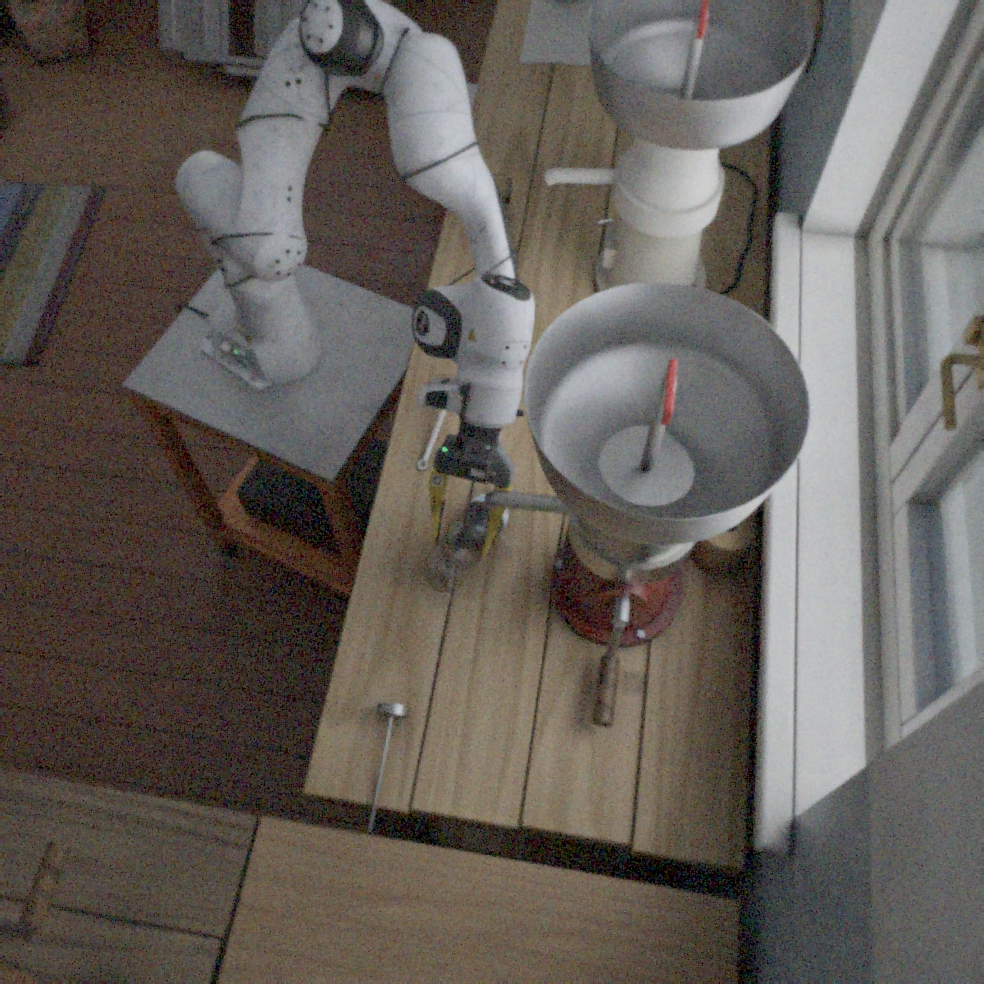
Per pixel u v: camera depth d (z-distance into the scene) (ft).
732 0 4.423
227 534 7.222
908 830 2.514
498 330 3.941
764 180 5.842
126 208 9.455
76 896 3.988
